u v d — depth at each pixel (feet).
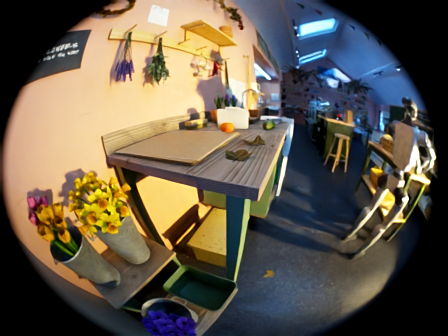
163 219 2.903
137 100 1.839
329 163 7.807
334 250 2.628
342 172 6.635
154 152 1.451
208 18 2.185
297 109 23.906
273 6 2.961
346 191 5.005
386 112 10.596
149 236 2.555
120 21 0.689
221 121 2.614
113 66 1.211
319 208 4.356
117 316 0.708
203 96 3.292
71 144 1.118
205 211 4.572
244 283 2.312
